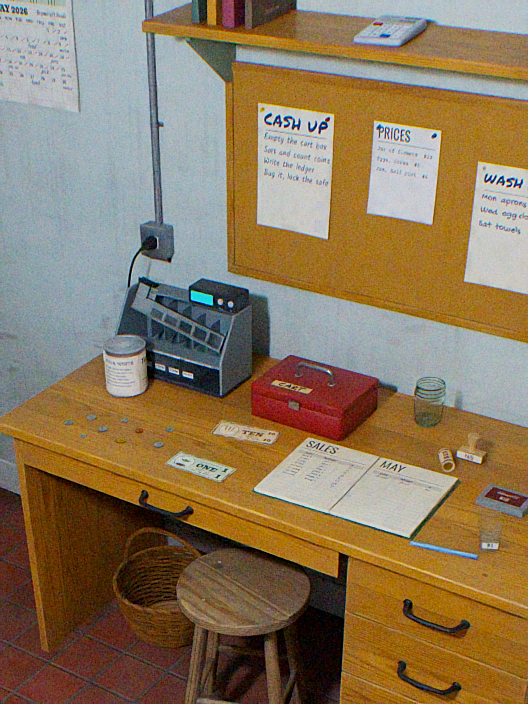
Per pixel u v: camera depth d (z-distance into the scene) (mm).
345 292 2993
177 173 3134
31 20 3145
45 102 3254
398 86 2642
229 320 3104
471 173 2652
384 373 3074
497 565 2490
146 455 2900
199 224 3176
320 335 3130
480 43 2413
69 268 3533
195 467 2842
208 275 3245
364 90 2699
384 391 3073
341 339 3098
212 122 2993
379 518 2623
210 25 2641
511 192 2618
